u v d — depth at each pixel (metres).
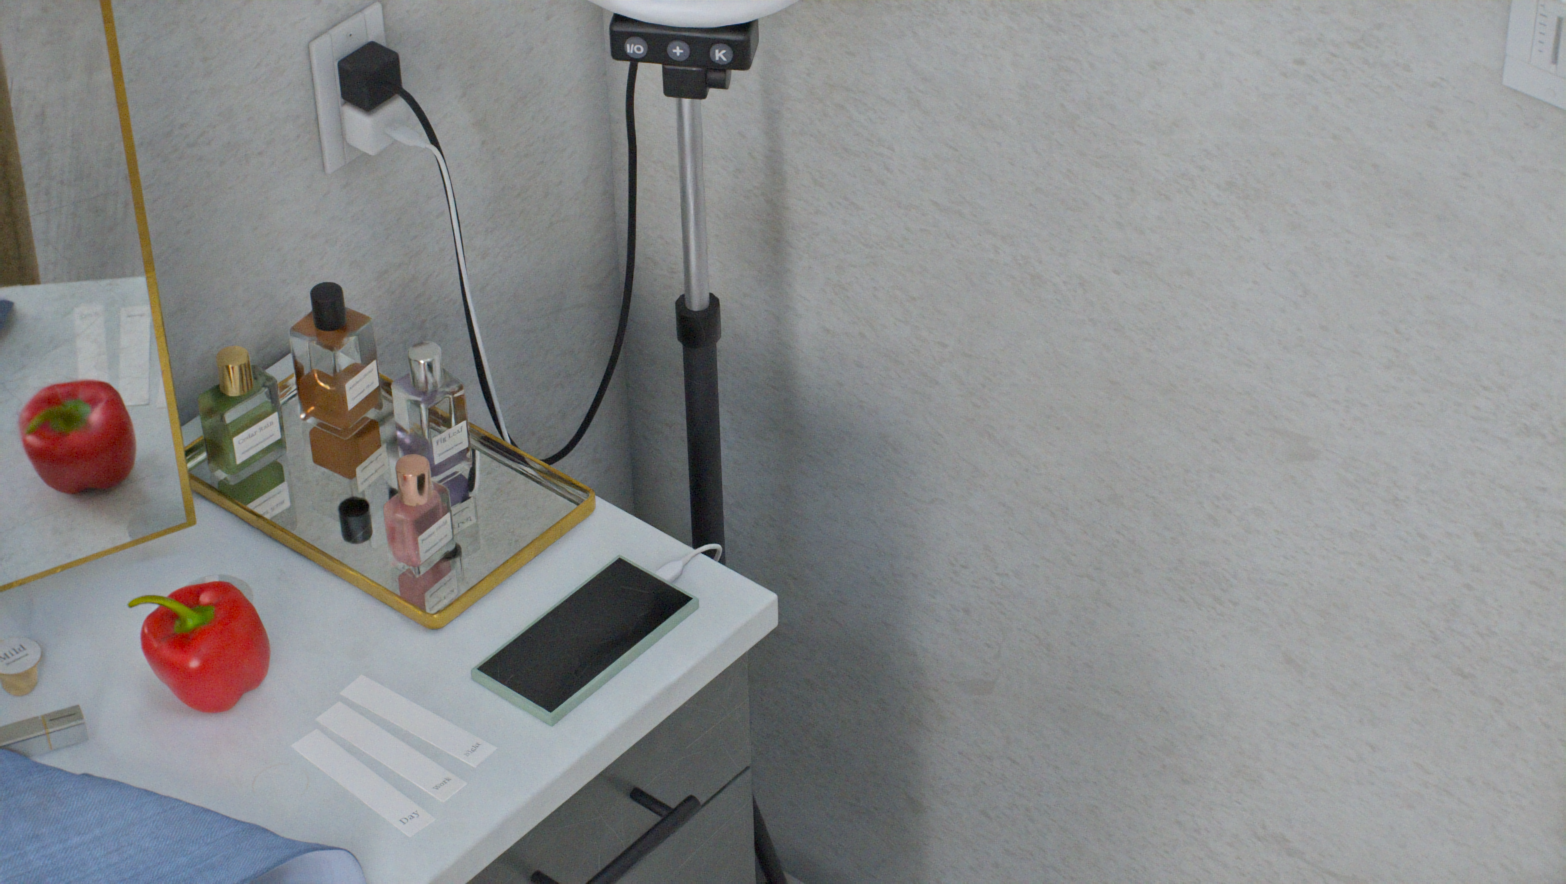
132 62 2.481
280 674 2.467
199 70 2.537
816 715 3.187
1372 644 2.665
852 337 2.881
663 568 2.530
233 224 2.632
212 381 2.685
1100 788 2.971
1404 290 2.462
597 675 2.446
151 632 2.415
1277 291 2.542
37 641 2.497
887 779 3.166
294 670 2.469
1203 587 2.757
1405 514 2.572
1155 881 2.987
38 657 2.442
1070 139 2.600
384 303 2.809
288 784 2.386
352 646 2.487
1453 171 2.378
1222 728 2.828
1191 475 2.700
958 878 3.172
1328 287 2.507
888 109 2.713
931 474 2.905
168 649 2.397
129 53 2.475
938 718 3.069
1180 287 2.604
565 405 3.059
